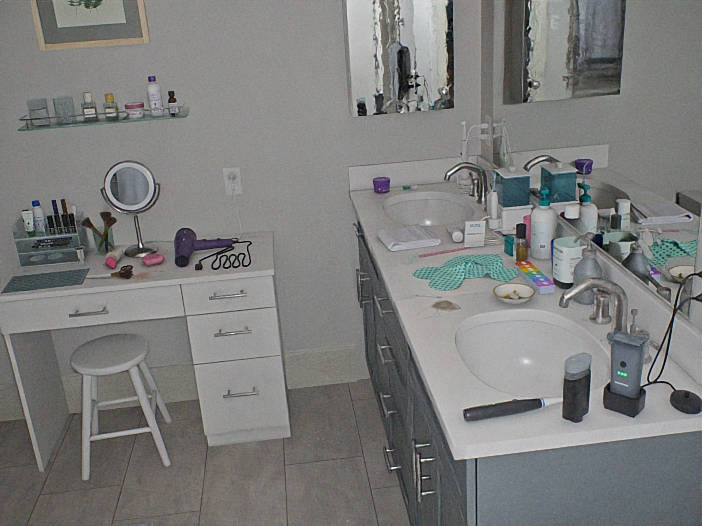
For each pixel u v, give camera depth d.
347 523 2.528
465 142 2.998
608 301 1.807
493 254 2.291
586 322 1.829
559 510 1.479
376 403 3.219
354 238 3.171
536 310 1.913
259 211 3.083
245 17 2.809
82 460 2.829
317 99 2.947
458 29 2.911
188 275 2.683
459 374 1.635
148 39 2.778
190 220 3.065
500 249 2.333
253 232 3.094
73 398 3.278
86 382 2.772
